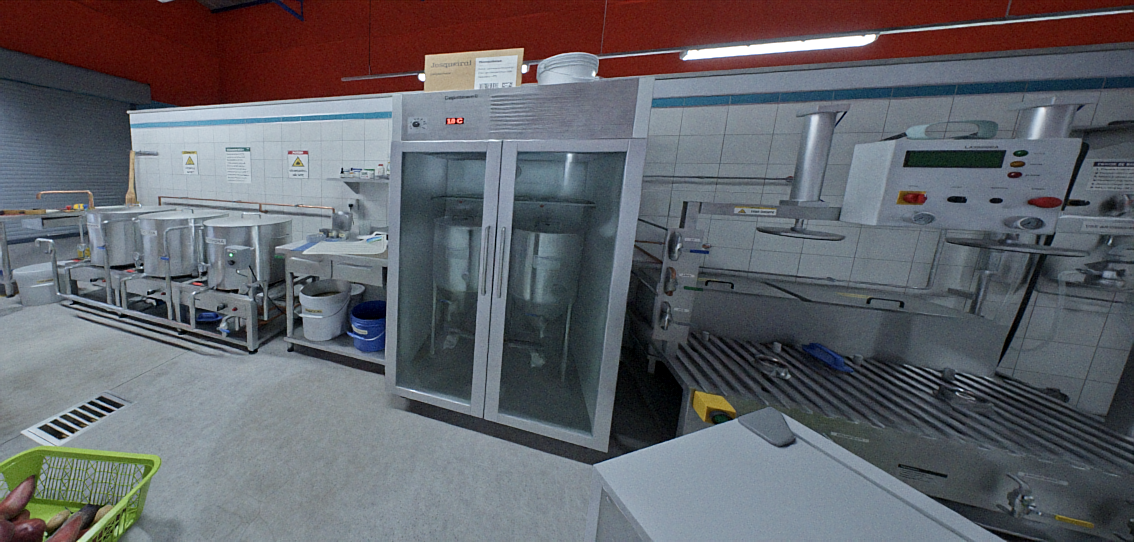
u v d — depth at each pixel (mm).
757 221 1459
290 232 1996
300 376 1499
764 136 1417
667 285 1086
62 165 4264
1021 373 1242
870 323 1133
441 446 1129
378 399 1358
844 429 851
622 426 1245
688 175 1526
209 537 829
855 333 1150
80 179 4448
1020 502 734
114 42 4727
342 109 2116
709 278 1438
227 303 1680
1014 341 1239
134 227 2149
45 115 4096
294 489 961
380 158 2064
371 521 878
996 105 1187
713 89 1458
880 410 880
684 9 3780
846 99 1316
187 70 5741
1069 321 1188
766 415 532
